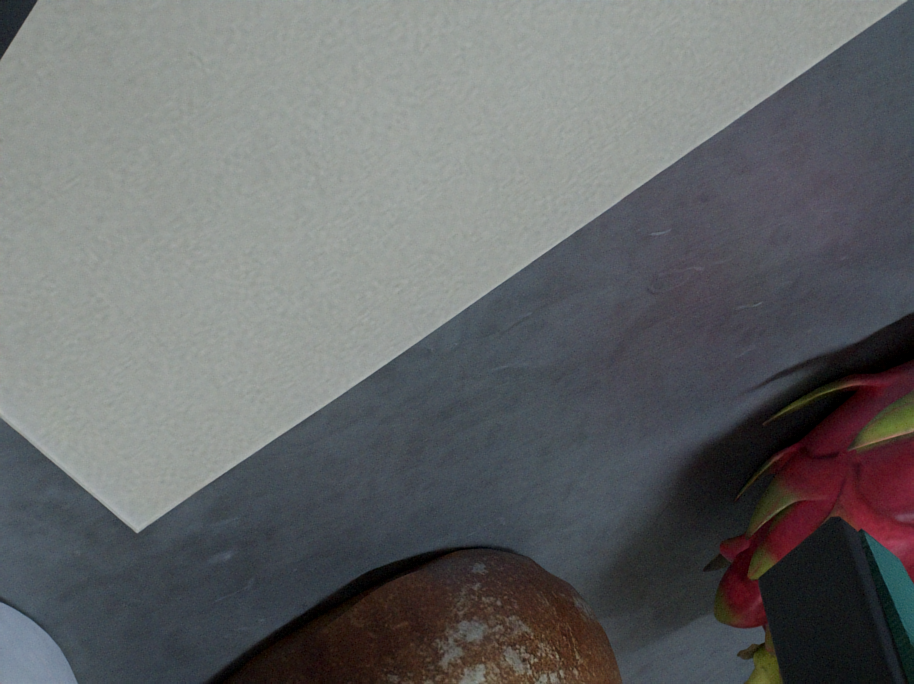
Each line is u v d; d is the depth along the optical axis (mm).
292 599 344
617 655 433
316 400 301
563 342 328
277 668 343
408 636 337
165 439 290
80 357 266
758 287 348
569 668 344
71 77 227
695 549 414
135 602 319
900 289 377
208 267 265
